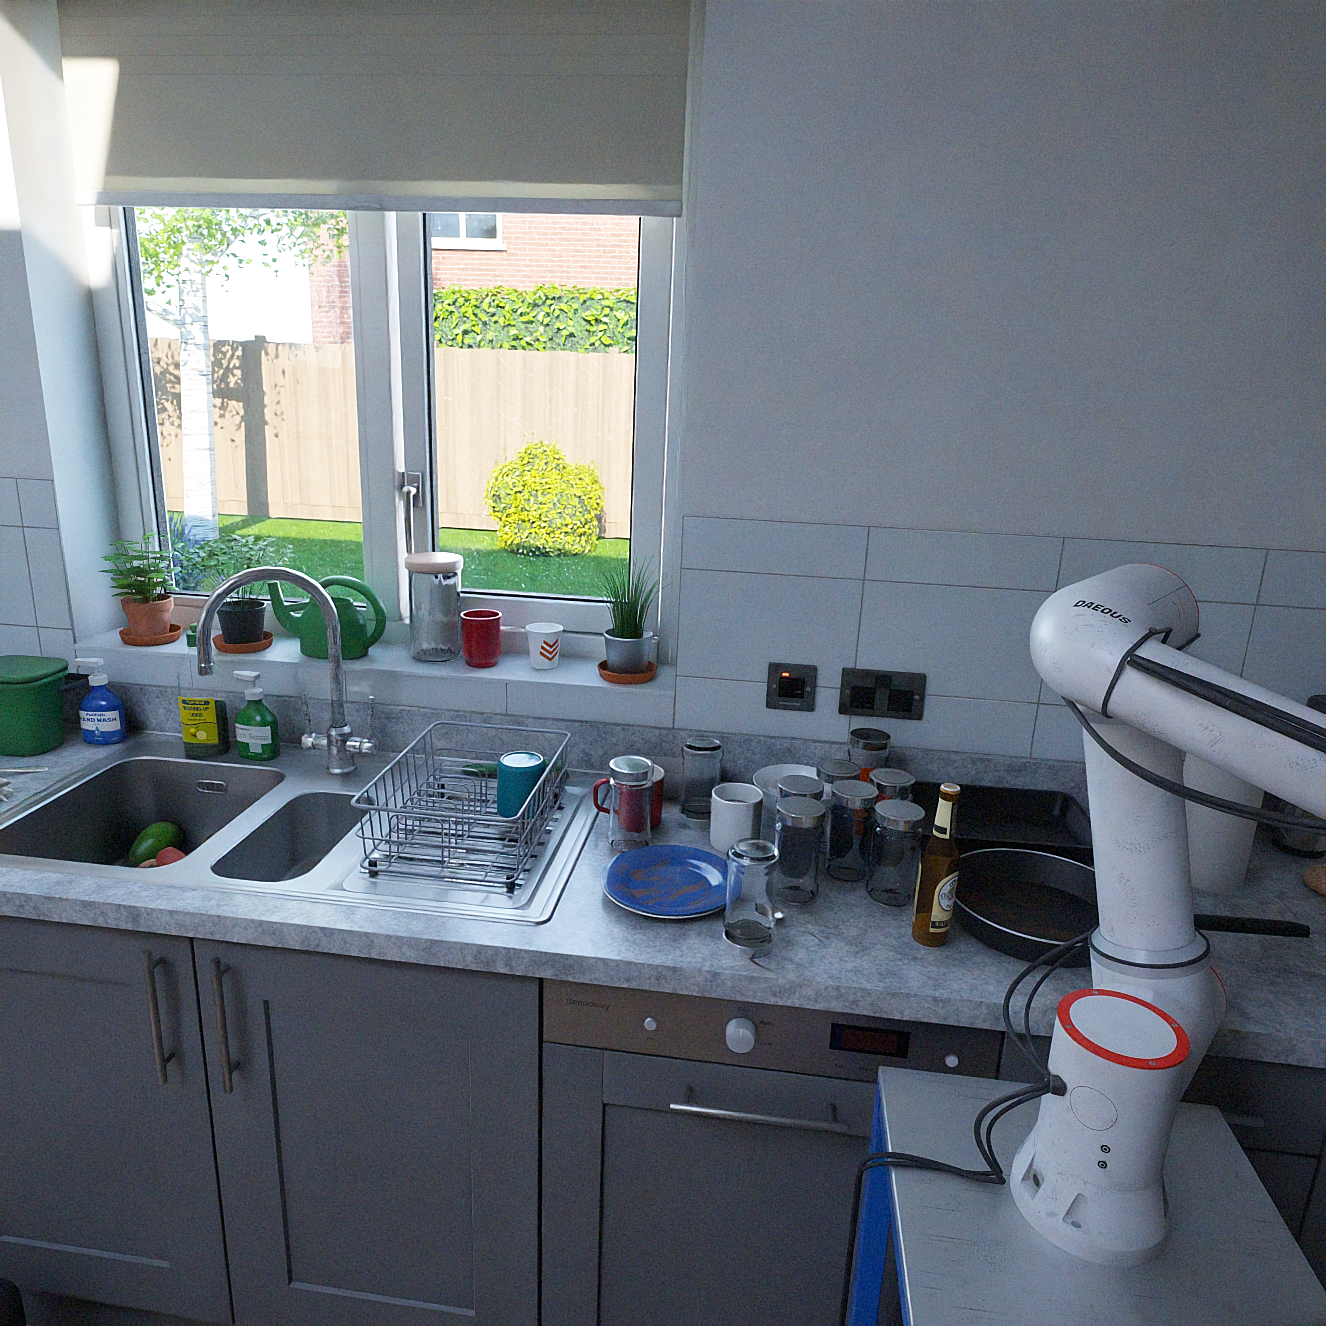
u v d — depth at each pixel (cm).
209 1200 148.4
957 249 152.4
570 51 162.1
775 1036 127.1
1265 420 153.1
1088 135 145.8
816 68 148.3
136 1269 154.6
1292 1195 123.3
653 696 178.7
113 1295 157.0
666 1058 130.6
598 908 136.7
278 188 174.3
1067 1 141.6
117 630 203.0
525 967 127.2
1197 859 147.7
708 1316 142.7
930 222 151.9
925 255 153.3
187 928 132.8
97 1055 144.5
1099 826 101.6
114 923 134.3
